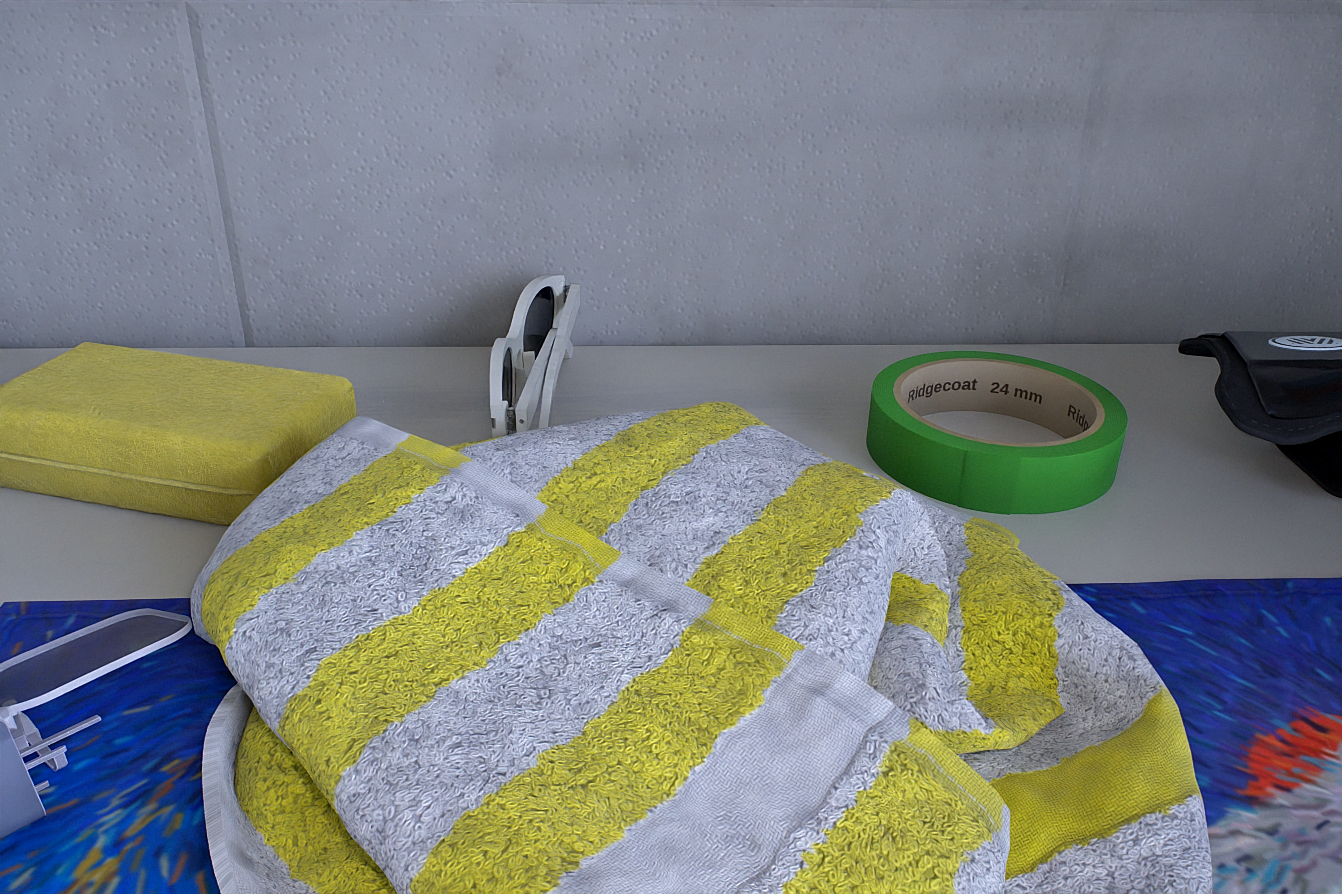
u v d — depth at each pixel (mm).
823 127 508
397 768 232
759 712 255
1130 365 534
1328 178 533
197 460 376
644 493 317
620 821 227
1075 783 263
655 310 546
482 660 265
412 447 329
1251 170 530
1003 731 269
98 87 483
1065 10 492
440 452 324
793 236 532
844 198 525
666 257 533
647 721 253
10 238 512
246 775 264
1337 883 260
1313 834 273
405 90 491
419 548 293
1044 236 539
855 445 455
